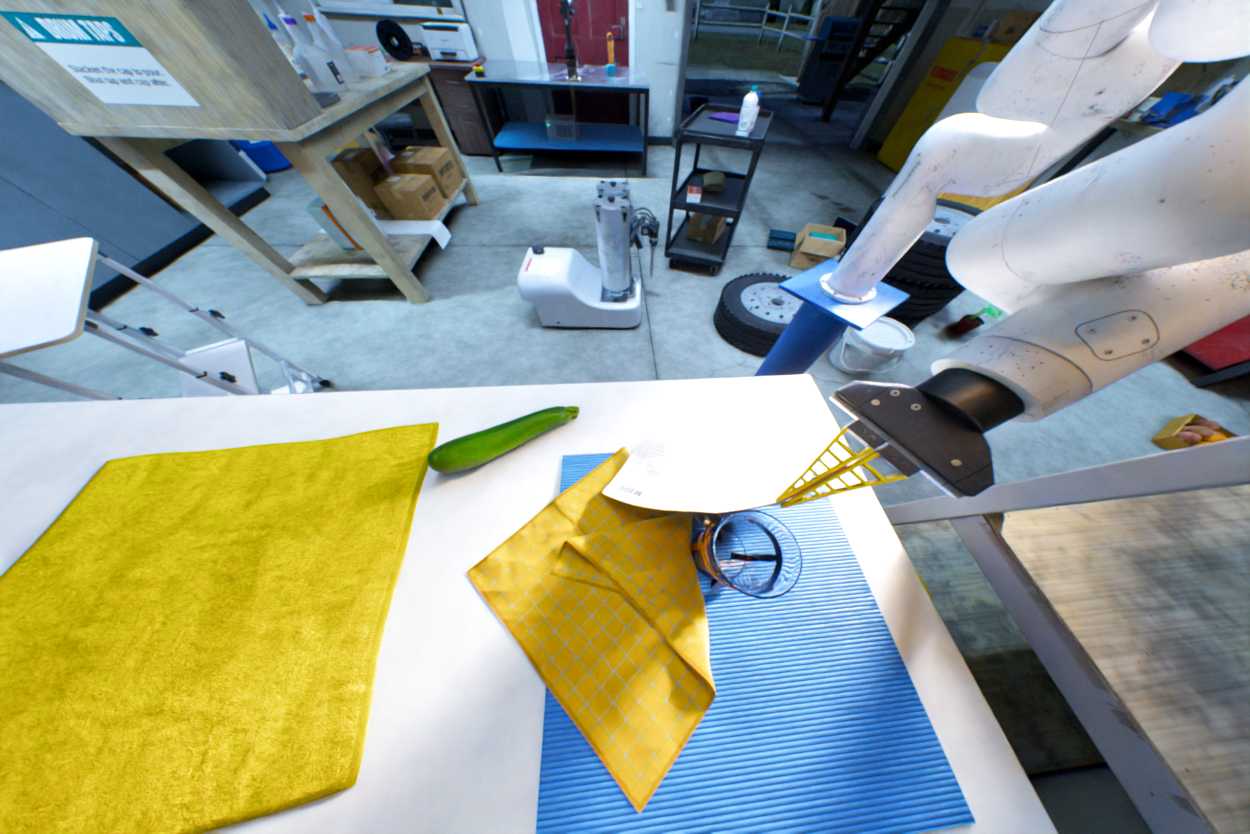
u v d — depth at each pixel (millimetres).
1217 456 195
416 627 303
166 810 229
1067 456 1438
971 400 204
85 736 250
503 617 309
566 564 335
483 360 1635
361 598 311
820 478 255
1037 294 205
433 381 1537
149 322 1693
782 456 375
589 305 1641
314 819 232
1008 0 2908
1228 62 1895
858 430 246
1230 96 117
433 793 242
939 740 272
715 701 277
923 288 1479
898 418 232
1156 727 234
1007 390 197
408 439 418
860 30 4272
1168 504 344
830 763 258
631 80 2798
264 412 438
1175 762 224
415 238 1939
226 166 2472
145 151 1169
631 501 342
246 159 2650
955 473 213
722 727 268
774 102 5886
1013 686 537
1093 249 155
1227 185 118
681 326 1870
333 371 1547
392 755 253
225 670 276
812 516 380
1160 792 226
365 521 355
